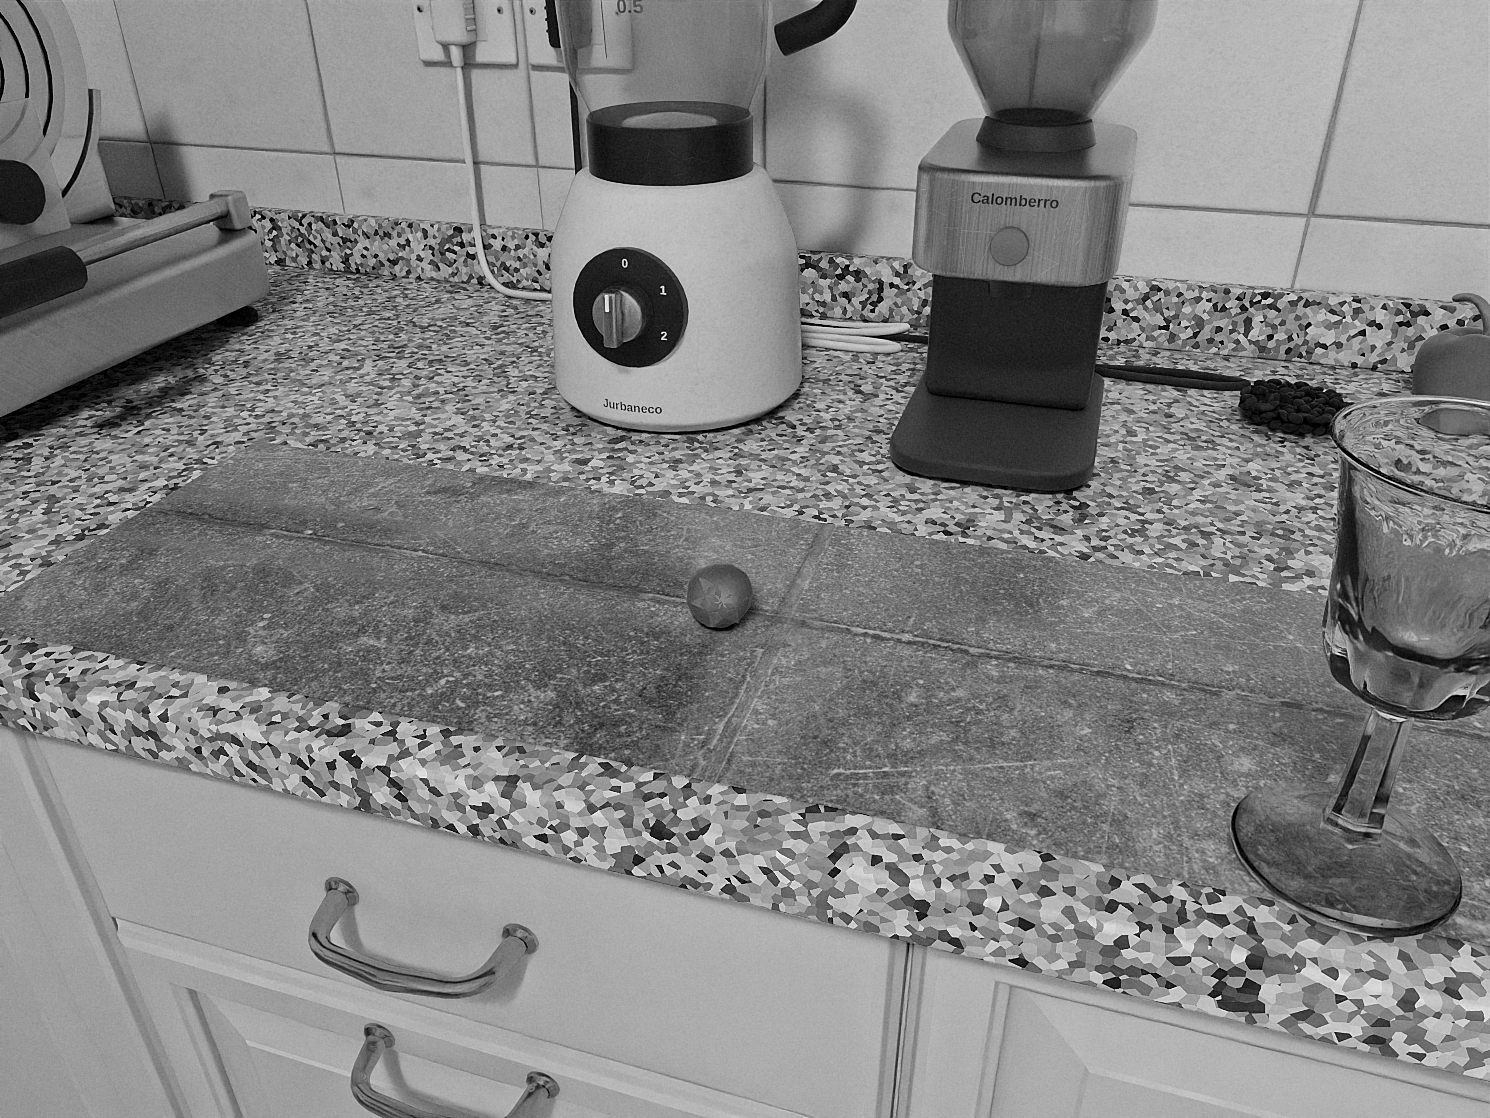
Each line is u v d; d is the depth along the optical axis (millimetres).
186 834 570
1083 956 392
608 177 683
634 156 666
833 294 914
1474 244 777
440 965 558
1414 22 727
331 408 770
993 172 584
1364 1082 426
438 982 500
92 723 504
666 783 444
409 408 769
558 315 727
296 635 533
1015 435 686
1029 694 490
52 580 577
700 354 694
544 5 882
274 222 1043
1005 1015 462
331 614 548
